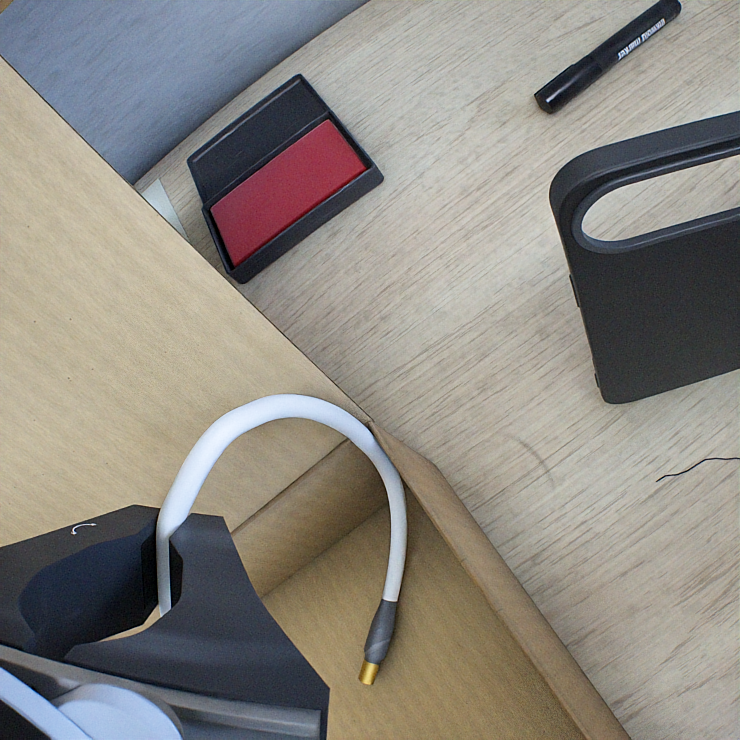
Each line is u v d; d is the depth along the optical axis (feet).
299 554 0.923
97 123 1.489
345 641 0.898
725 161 0.902
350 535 0.958
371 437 0.734
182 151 1.543
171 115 1.589
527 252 1.010
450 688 0.807
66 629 0.383
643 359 0.712
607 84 1.057
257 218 1.244
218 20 1.424
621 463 0.831
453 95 1.206
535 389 0.925
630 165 0.398
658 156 0.390
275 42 1.556
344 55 1.408
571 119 1.064
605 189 0.416
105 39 1.310
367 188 1.187
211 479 0.723
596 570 0.794
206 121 1.550
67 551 0.395
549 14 1.185
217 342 0.637
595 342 0.653
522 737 0.737
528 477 0.884
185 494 0.494
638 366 0.729
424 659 0.839
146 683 0.264
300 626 0.937
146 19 1.324
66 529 0.434
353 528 0.955
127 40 1.344
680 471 0.788
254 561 0.862
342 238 1.188
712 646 0.681
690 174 0.925
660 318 0.617
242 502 0.756
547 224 1.012
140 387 0.633
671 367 0.747
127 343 0.604
